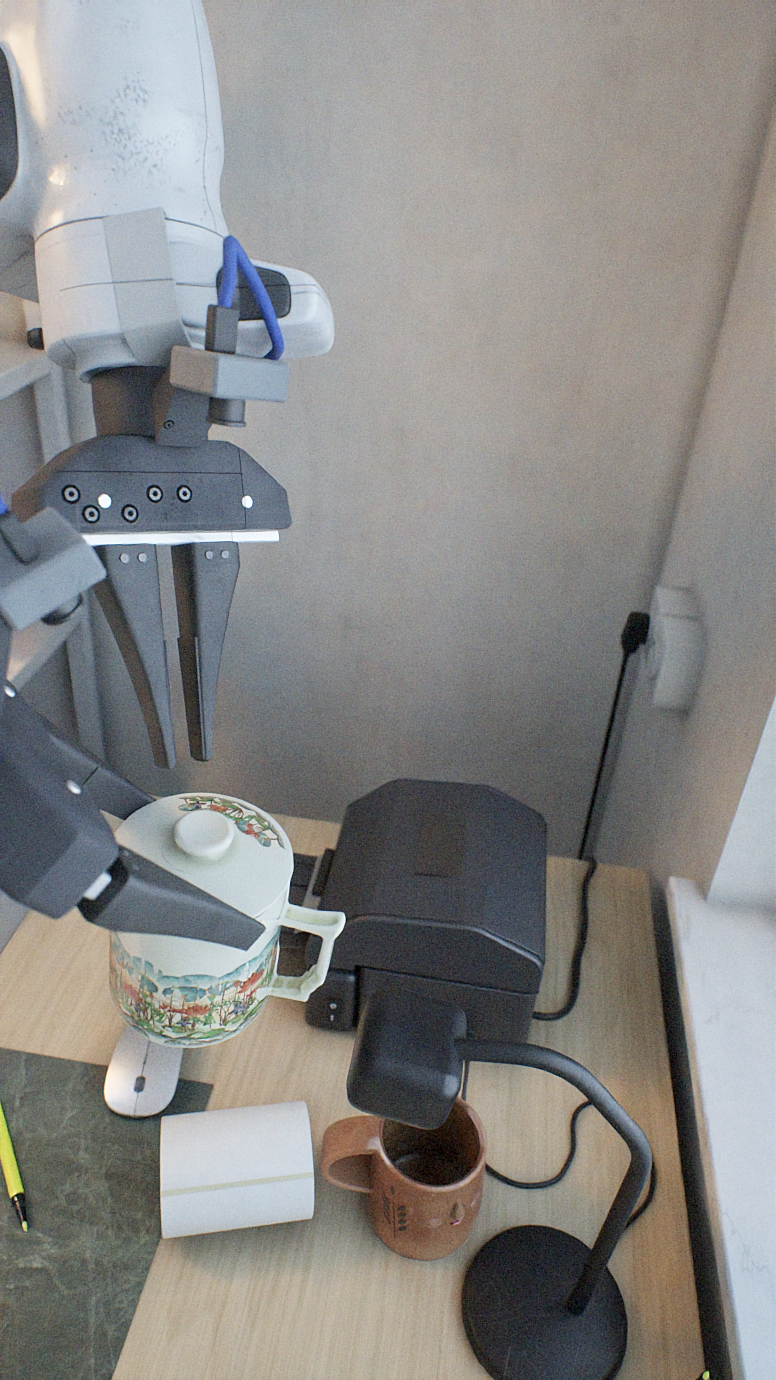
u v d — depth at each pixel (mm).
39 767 331
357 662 1505
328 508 1377
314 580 1440
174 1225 657
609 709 1485
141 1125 763
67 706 1632
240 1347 638
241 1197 662
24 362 1216
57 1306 649
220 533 472
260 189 1172
